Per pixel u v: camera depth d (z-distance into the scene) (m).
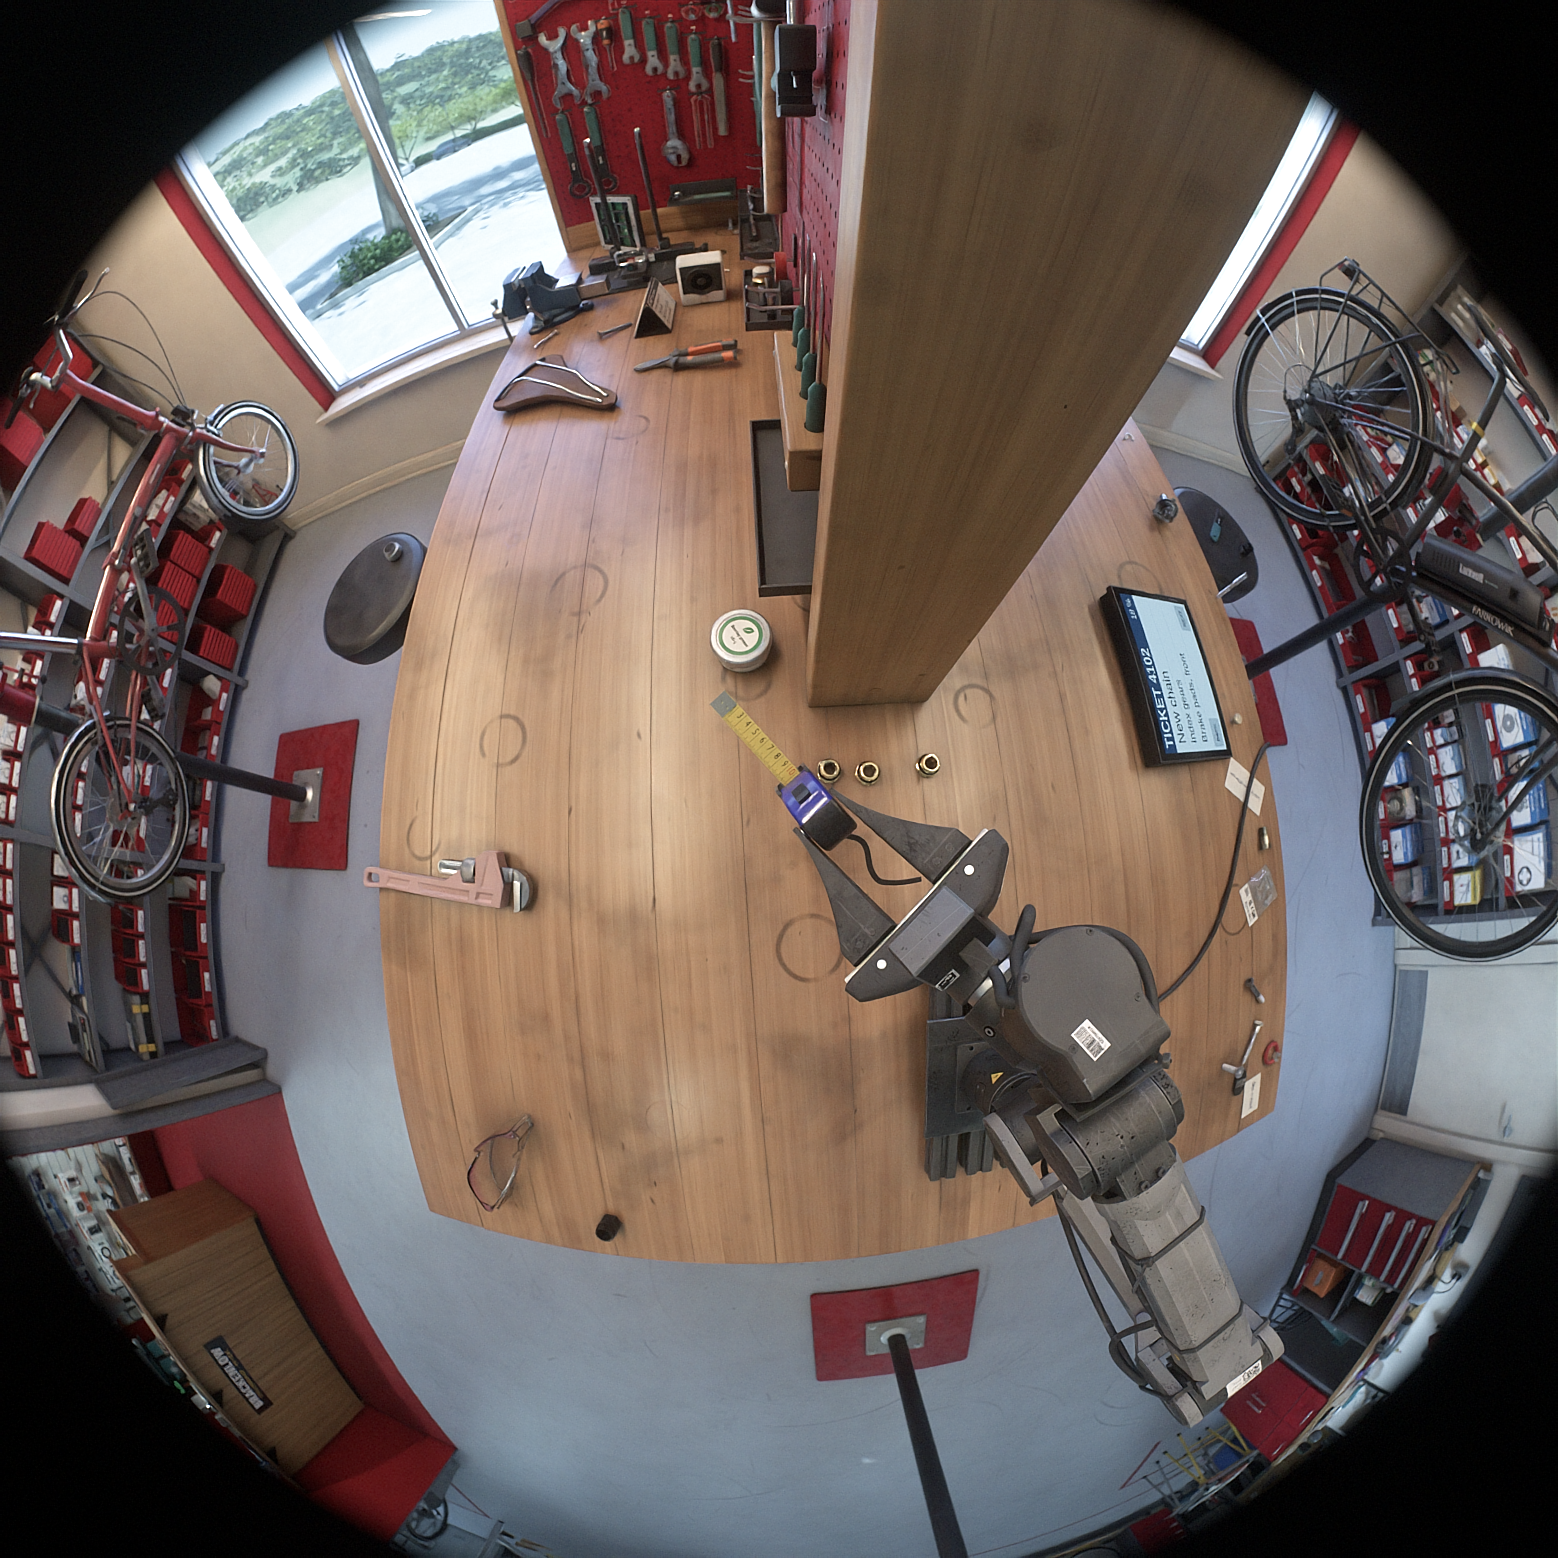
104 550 0.638
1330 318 0.624
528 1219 0.429
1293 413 0.612
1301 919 1.290
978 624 0.377
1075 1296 1.006
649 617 0.588
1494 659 0.533
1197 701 0.544
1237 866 0.513
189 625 1.144
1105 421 0.167
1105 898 0.512
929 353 0.146
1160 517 0.630
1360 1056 1.111
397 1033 0.480
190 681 1.330
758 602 0.590
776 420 0.479
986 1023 0.243
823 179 0.198
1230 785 0.536
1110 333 0.120
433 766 0.553
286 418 1.120
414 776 0.550
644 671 0.573
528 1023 0.489
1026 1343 0.958
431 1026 0.484
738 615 0.549
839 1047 0.485
